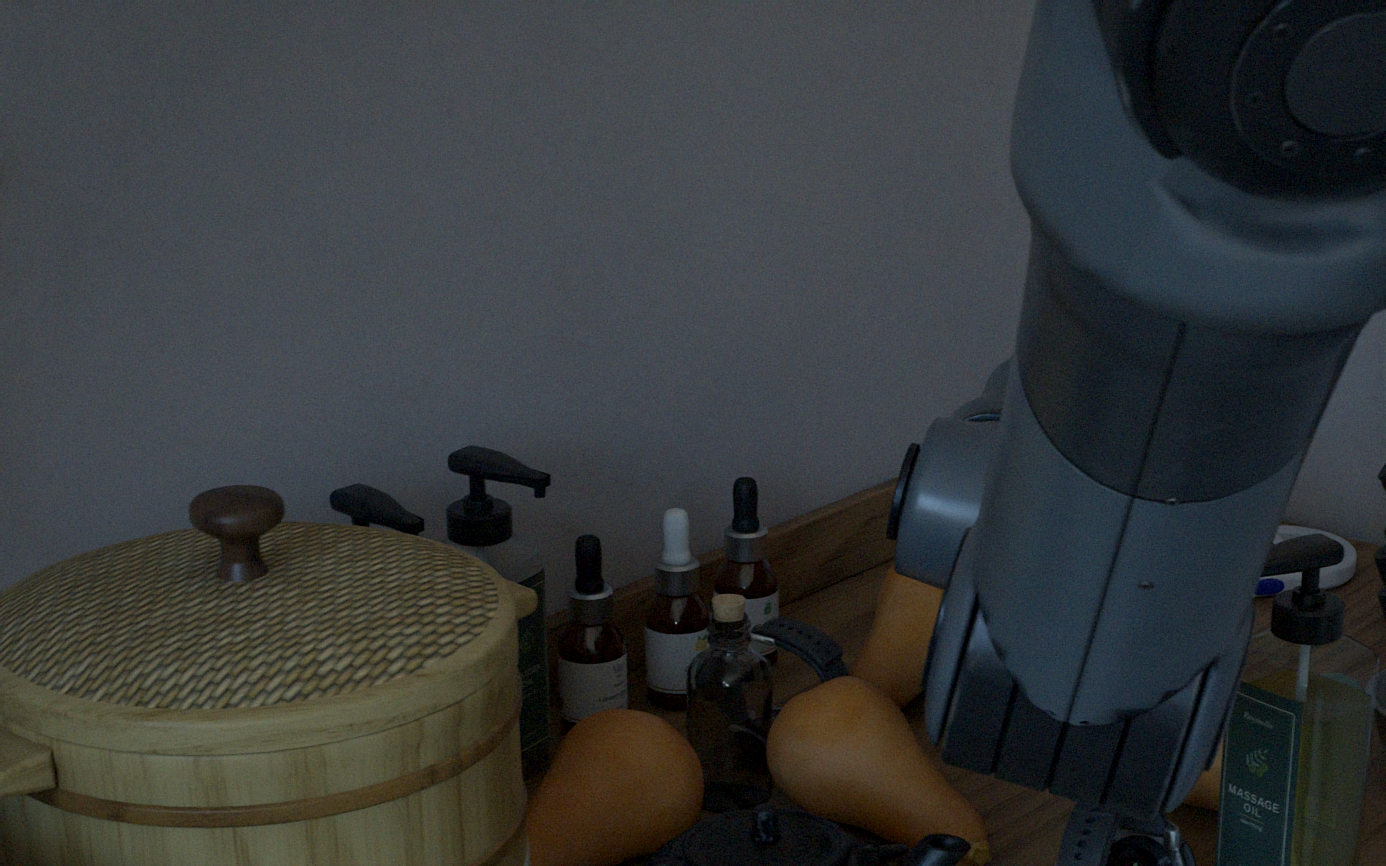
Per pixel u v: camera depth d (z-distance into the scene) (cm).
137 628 96.1
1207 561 74.3
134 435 115.0
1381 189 62.7
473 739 98.4
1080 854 113.4
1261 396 67.4
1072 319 67.2
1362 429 161.3
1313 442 163.7
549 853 117.9
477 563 105.4
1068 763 82.6
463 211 126.5
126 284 112.6
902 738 124.2
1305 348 65.9
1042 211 64.4
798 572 152.1
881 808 122.9
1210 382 66.6
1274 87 57.9
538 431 134.4
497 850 101.1
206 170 114.3
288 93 116.6
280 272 118.9
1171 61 57.8
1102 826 112.9
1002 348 164.0
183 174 113.4
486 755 99.5
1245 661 82.9
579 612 132.6
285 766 93.1
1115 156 61.3
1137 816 84.5
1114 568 74.4
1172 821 128.1
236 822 93.5
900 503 118.6
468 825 99.2
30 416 110.6
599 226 133.9
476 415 130.7
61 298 110.3
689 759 121.8
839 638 147.9
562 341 134.0
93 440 113.4
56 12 106.5
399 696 94.5
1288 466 72.1
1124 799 83.4
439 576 101.8
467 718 97.6
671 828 121.5
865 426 155.3
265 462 121.1
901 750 123.6
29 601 99.3
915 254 154.7
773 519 151.0
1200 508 71.7
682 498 144.4
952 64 152.7
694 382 142.6
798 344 148.6
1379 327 158.4
